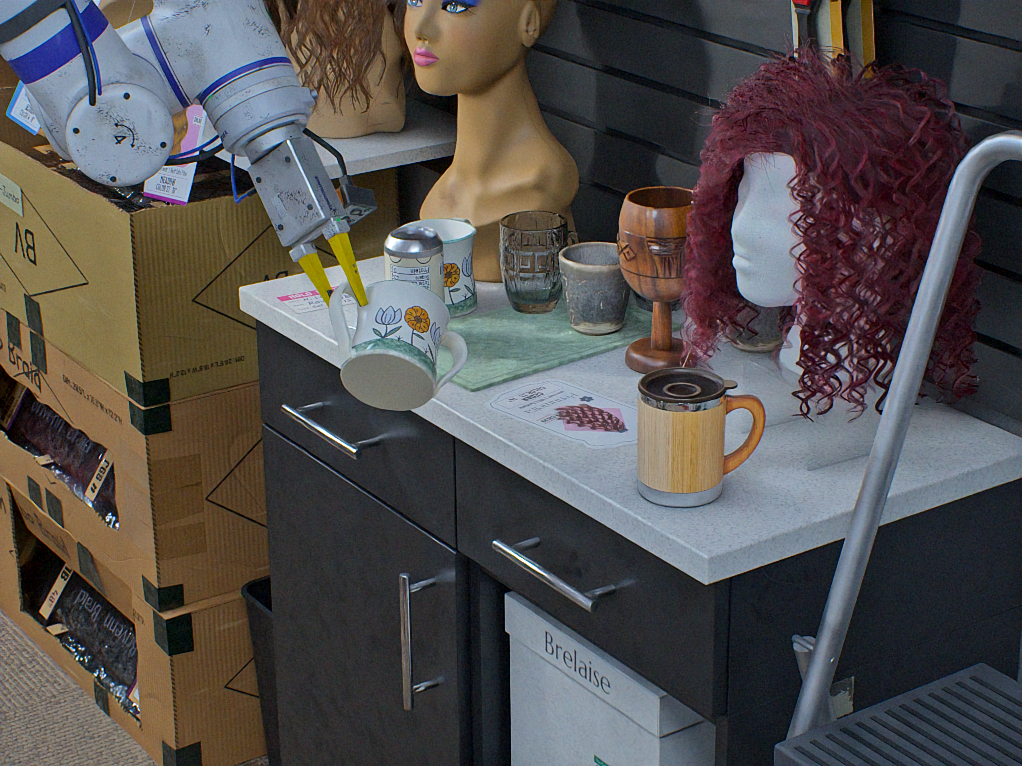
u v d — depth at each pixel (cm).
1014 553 222.1
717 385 205.8
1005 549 221.0
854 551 193.3
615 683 225.3
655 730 220.9
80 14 198.3
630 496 208.2
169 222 291.5
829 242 199.8
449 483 235.8
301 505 267.9
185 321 297.5
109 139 201.2
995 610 223.2
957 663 222.3
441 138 285.3
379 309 215.1
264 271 302.3
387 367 212.6
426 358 212.9
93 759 325.5
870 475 192.2
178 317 296.7
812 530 203.0
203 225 294.5
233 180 223.9
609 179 270.2
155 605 310.3
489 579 239.5
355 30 274.6
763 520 203.0
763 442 219.8
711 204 211.0
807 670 196.6
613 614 214.3
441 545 240.4
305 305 258.5
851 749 192.8
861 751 192.7
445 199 265.9
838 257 200.6
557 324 250.7
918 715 198.1
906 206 200.3
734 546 198.1
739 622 201.9
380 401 217.3
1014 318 217.7
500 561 230.4
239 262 299.5
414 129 289.6
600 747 231.2
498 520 228.9
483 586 239.4
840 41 219.9
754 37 241.3
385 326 213.2
